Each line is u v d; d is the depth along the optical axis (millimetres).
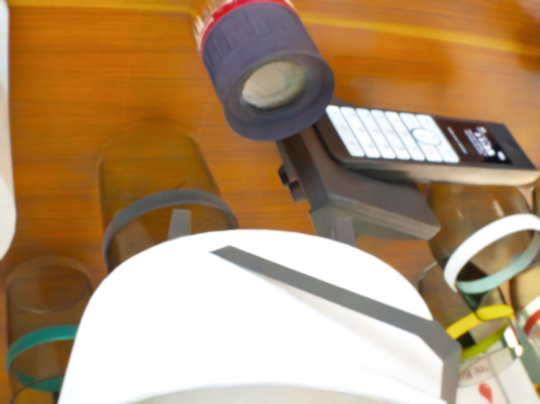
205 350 104
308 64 268
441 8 370
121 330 115
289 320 110
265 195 453
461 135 395
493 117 463
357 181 336
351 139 349
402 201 355
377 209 330
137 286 124
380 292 124
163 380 84
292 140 335
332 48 372
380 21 366
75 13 305
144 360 105
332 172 325
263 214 468
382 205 335
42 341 383
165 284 121
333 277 122
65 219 412
